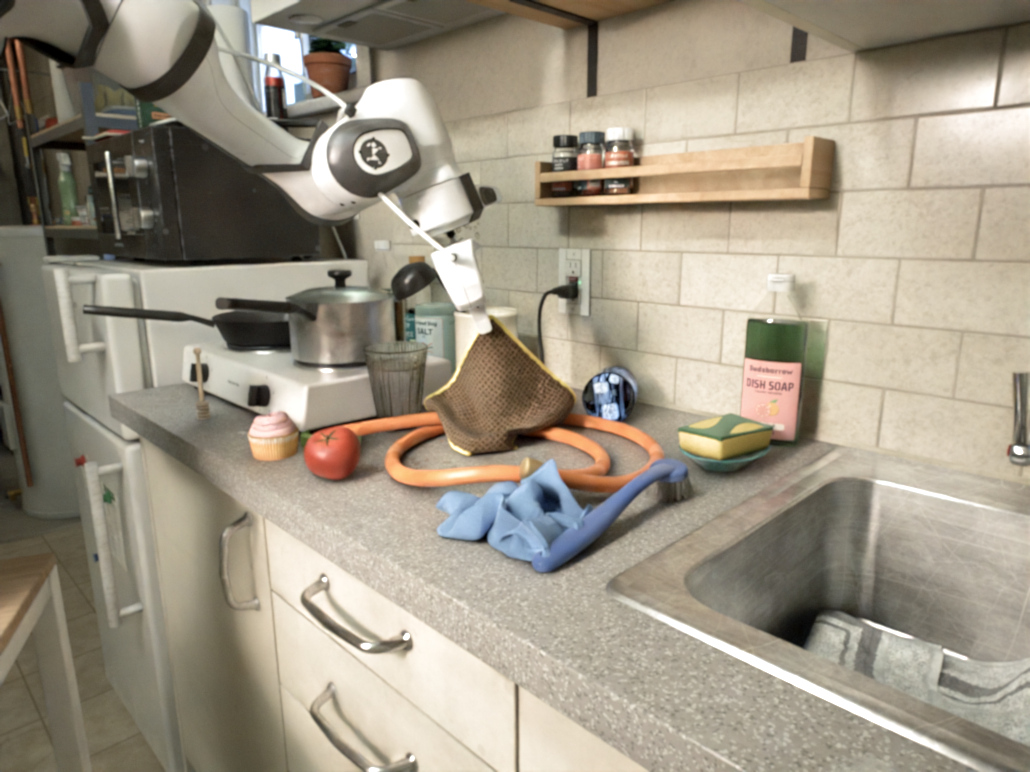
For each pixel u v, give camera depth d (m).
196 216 1.322
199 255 1.338
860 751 0.382
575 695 0.455
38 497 2.841
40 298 2.669
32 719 1.702
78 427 1.534
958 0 0.635
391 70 1.476
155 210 1.295
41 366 2.719
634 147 1.066
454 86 1.344
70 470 2.833
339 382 0.970
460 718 0.633
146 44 0.632
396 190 0.832
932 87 0.775
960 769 0.369
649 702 0.422
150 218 1.299
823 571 0.792
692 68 0.984
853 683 0.435
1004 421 0.777
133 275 1.278
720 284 1.000
